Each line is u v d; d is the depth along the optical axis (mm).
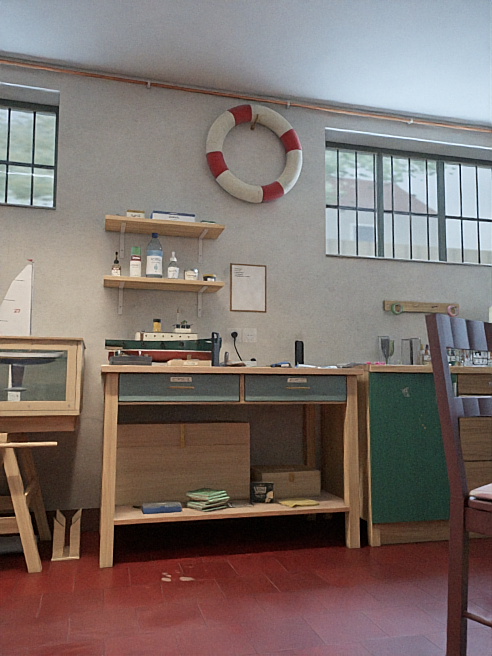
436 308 3373
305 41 2736
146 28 2645
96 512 2781
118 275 2788
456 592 1317
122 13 2544
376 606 1838
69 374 2241
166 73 3015
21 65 2868
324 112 3328
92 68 2977
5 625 1691
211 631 1643
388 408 2582
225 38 2714
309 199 3248
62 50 2824
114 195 2958
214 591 1959
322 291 3213
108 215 2721
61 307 2833
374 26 2626
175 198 3042
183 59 2887
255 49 2800
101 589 1979
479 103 3329
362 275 3289
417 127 3485
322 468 3083
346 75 3028
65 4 2491
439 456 2625
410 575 2142
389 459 2558
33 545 2173
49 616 1753
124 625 1685
